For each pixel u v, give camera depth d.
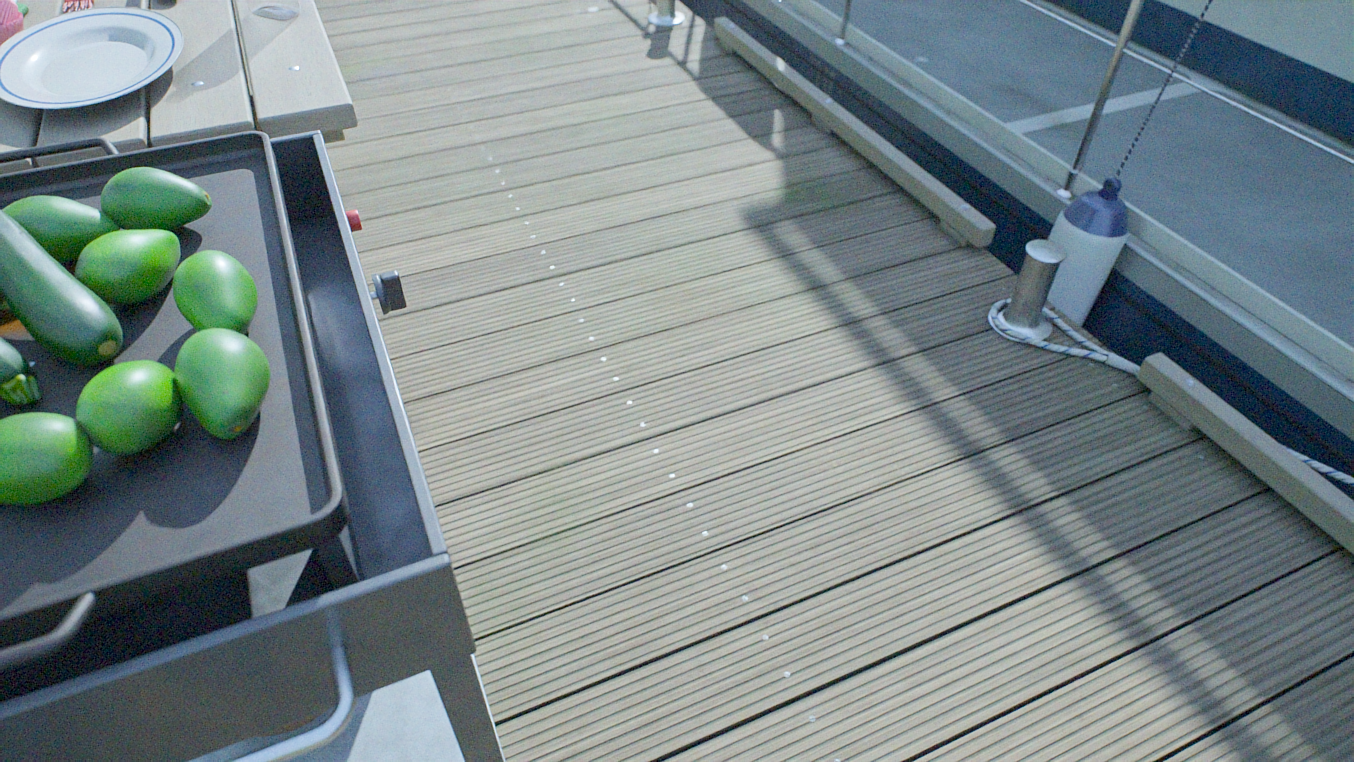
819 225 2.218
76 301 0.619
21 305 0.619
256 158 0.868
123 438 0.539
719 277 2.049
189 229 0.773
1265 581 1.434
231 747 1.106
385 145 2.514
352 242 0.776
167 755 0.528
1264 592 1.418
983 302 1.985
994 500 1.556
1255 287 1.920
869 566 1.450
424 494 0.563
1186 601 1.404
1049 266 1.780
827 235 2.184
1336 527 1.458
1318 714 1.265
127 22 1.205
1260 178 2.410
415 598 0.531
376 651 0.549
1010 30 3.197
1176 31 2.961
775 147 2.523
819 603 1.396
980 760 1.212
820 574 1.437
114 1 1.320
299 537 0.513
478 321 1.921
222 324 0.621
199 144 0.851
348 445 0.729
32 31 1.168
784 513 1.531
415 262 2.085
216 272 0.633
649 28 3.187
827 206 2.286
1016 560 1.461
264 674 0.518
